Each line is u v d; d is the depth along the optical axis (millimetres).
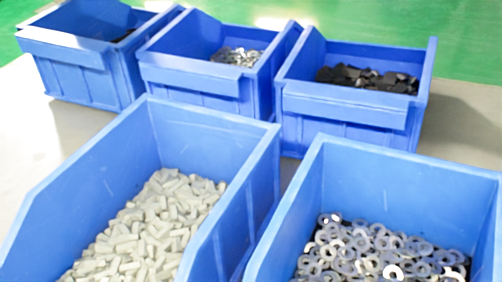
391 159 278
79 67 430
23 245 265
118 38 519
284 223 244
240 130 313
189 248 230
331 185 310
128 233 308
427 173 274
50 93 470
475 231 285
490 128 410
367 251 289
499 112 427
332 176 305
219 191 336
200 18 467
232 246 282
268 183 317
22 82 502
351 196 308
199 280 249
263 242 230
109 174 316
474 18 3463
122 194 334
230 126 315
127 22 553
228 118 312
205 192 335
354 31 3420
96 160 301
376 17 3575
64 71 445
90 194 304
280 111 360
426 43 3225
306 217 290
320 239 304
